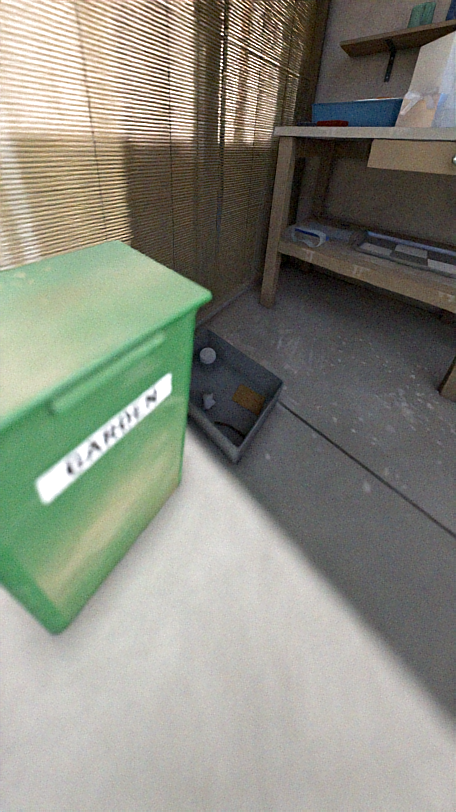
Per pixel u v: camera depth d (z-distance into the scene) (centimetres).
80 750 35.6
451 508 61.5
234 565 51.7
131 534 51.4
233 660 42.2
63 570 38.2
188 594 48.1
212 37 77.7
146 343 33.5
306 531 56.7
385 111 98.7
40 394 25.6
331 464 68.8
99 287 43.9
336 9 130.7
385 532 57.1
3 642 42.8
